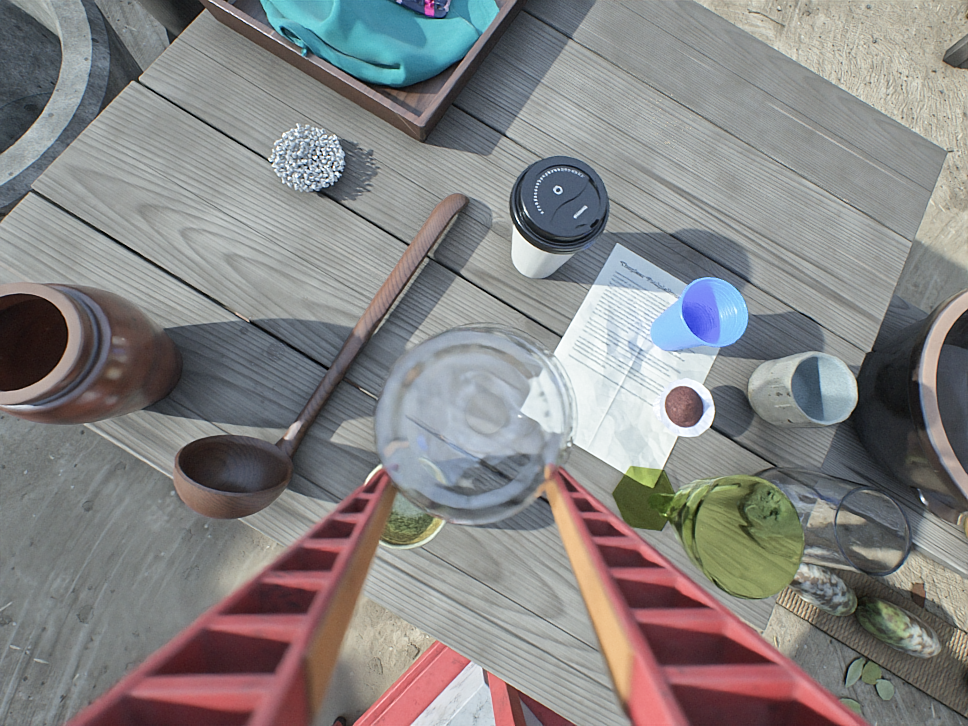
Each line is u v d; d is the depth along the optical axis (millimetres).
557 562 410
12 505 894
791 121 532
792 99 538
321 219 448
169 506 923
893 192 528
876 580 1043
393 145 471
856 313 492
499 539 408
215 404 404
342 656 904
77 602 874
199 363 410
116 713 58
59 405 297
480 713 688
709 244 489
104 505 911
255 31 444
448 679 782
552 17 524
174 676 61
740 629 72
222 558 915
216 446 370
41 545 886
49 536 890
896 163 536
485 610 396
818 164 524
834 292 494
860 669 1002
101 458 926
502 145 485
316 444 407
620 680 71
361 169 462
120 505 914
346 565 88
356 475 406
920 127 1320
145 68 1099
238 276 429
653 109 514
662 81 523
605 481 429
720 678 62
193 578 903
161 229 430
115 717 58
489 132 486
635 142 503
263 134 458
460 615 393
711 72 533
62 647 858
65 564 884
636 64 524
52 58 638
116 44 539
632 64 523
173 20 691
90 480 917
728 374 462
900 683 1010
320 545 96
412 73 457
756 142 521
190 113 463
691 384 417
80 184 430
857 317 491
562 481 133
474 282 455
